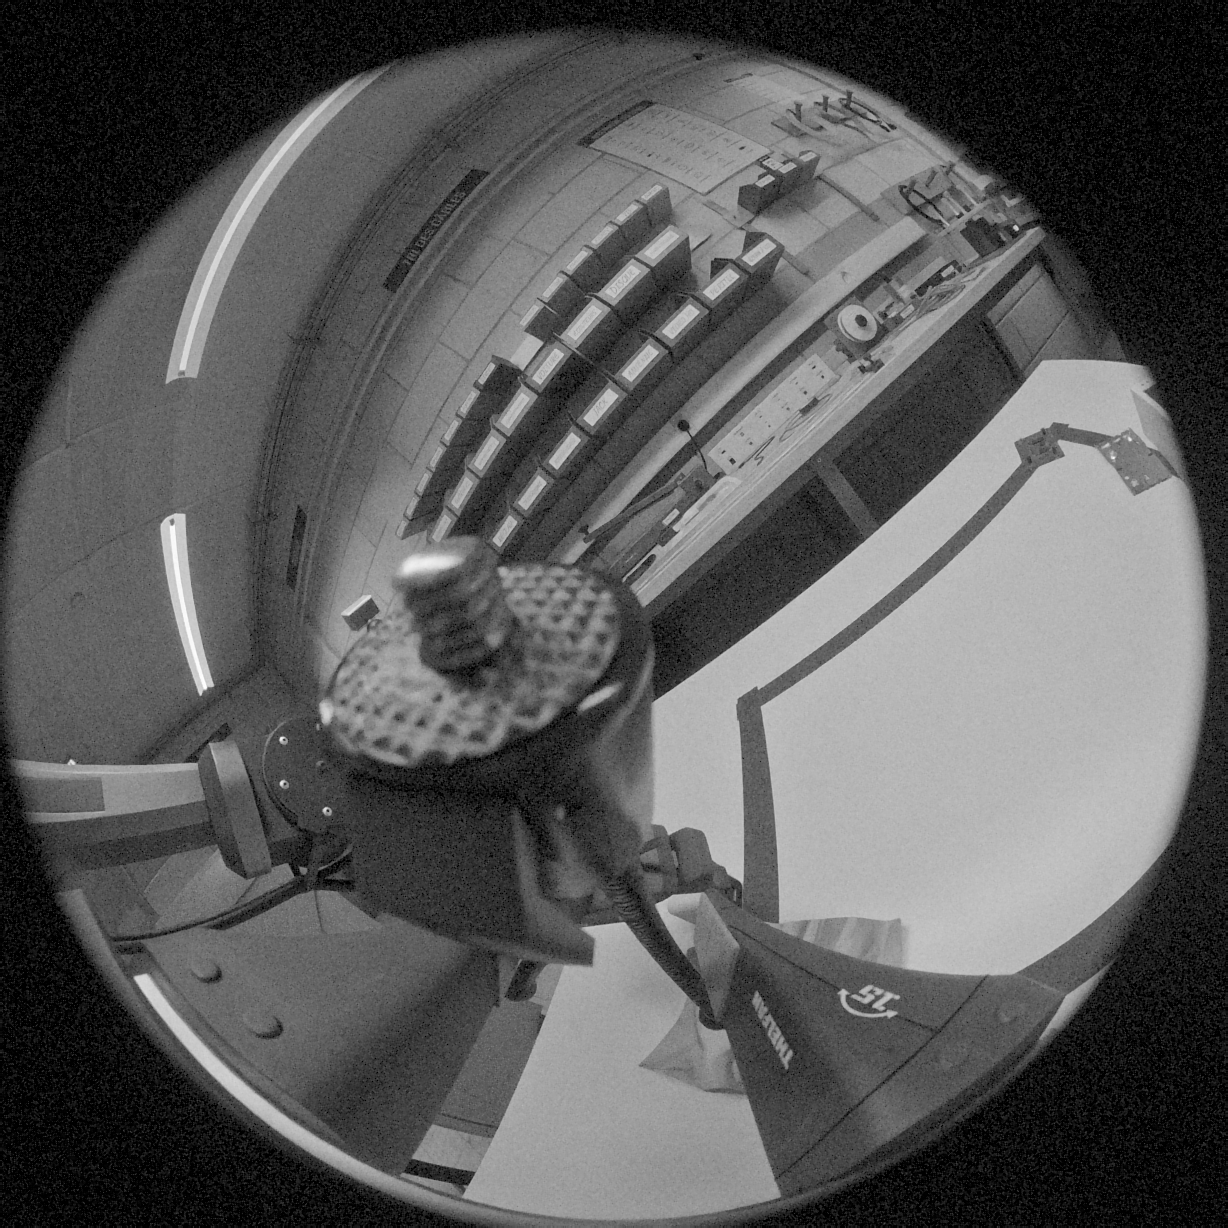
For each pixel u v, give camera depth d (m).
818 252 0.591
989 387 0.578
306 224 0.430
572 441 0.924
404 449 1.305
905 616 0.310
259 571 1.789
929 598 0.290
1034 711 0.126
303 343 0.931
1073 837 0.053
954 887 0.113
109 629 0.670
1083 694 0.088
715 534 0.624
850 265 0.550
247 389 0.908
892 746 0.235
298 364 1.083
